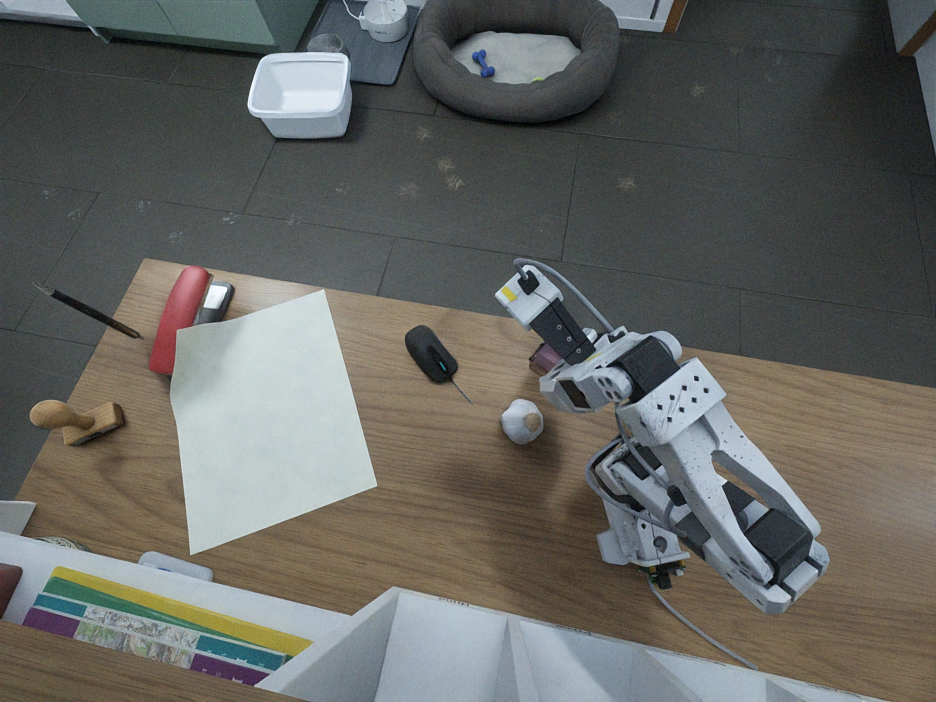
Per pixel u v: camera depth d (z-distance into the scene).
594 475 0.418
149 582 0.315
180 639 0.287
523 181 1.567
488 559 0.452
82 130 1.727
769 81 1.700
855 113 1.629
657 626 0.427
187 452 0.501
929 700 0.399
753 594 0.260
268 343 0.546
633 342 0.291
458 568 0.450
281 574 0.454
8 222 1.579
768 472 0.252
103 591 0.309
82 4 1.732
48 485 0.494
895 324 1.331
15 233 1.560
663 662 0.398
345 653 0.275
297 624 0.303
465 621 0.414
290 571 0.454
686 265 1.426
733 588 0.436
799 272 1.403
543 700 0.391
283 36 1.765
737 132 1.615
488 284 1.425
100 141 1.703
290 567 0.456
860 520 0.454
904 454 0.475
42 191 1.625
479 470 0.484
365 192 1.573
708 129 1.624
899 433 0.483
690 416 0.245
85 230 1.555
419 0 1.884
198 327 0.525
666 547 0.384
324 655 0.235
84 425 0.490
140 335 0.557
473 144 1.636
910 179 1.516
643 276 1.417
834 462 0.475
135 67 1.846
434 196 1.556
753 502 0.291
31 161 1.679
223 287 0.567
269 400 0.519
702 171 1.558
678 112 1.659
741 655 0.416
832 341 1.318
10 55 1.899
